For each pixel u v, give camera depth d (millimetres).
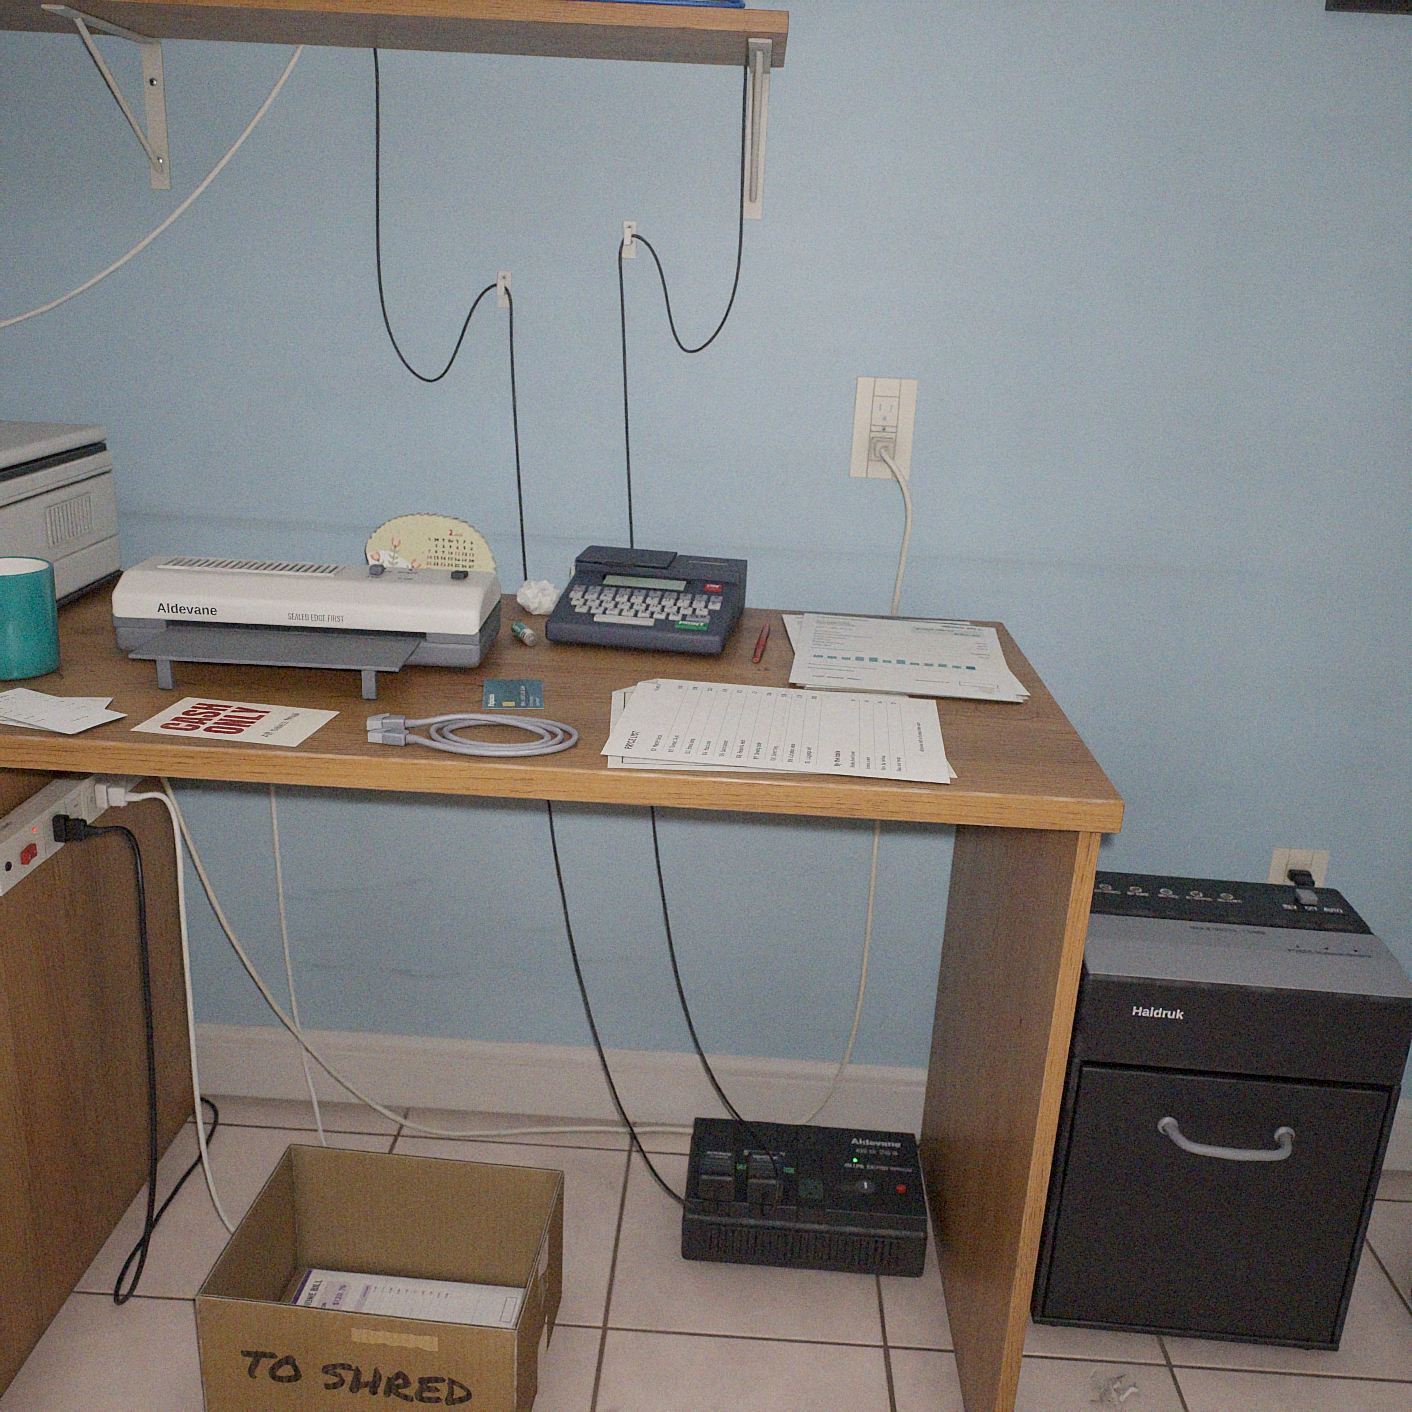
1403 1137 1796
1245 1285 1458
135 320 1542
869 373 1530
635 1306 1510
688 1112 1826
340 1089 1835
